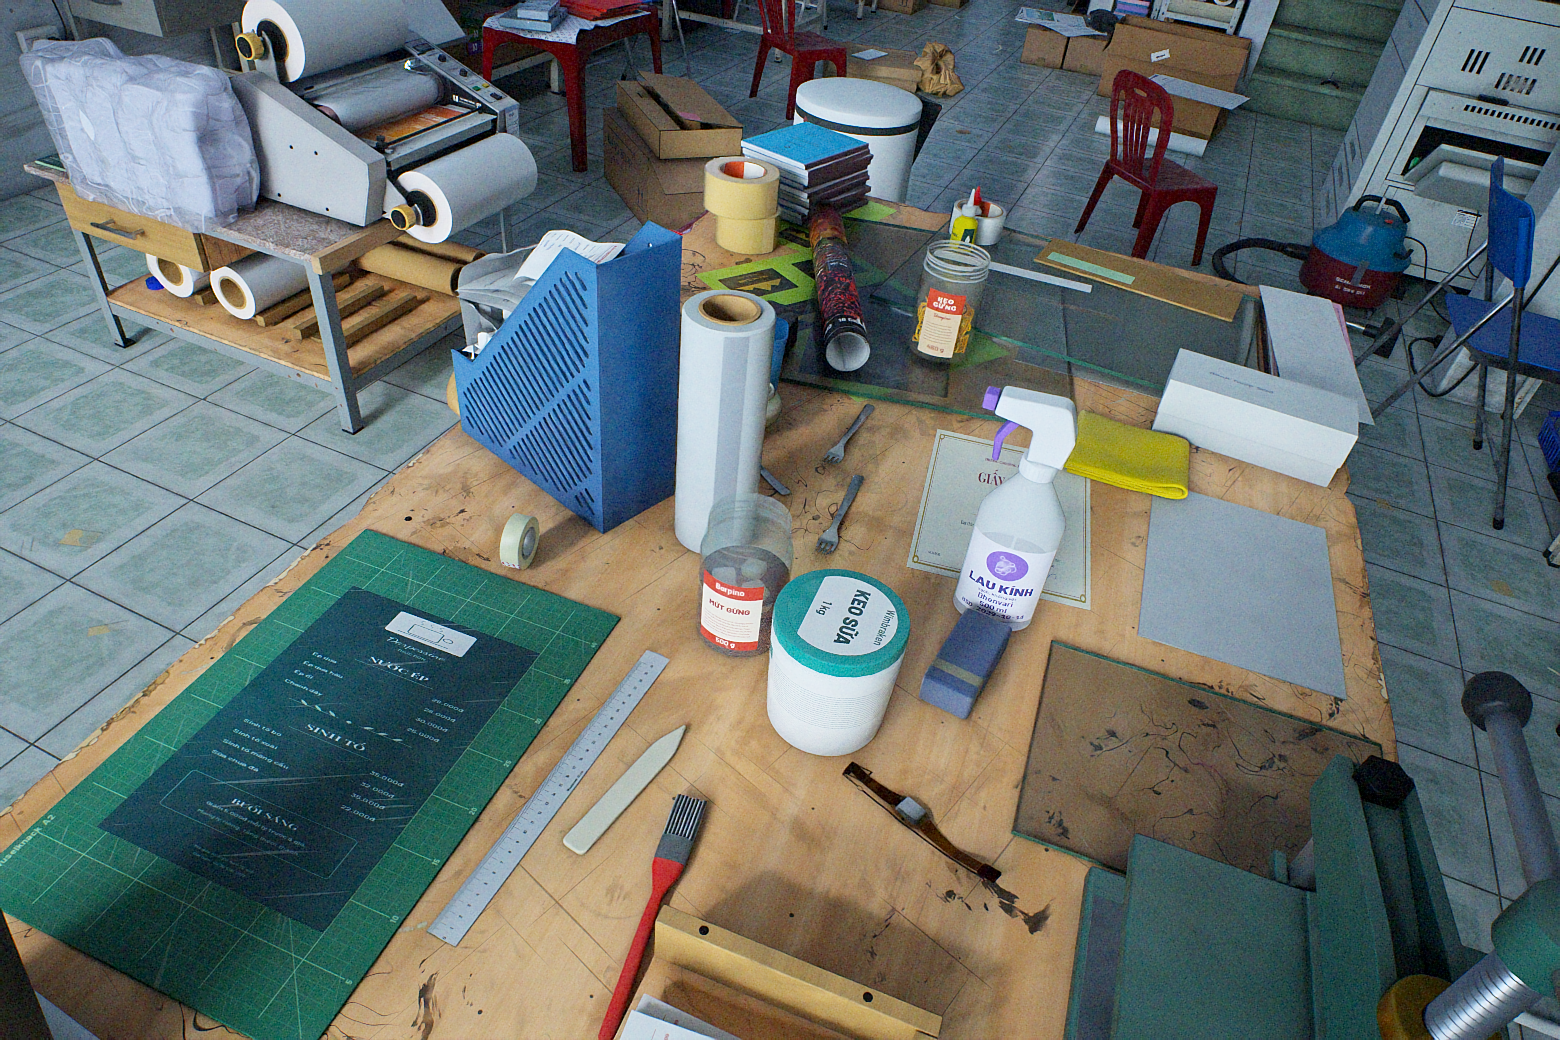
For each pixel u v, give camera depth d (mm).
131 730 801
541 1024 655
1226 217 4152
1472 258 2557
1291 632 1029
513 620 935
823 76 5085
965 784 841
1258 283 3634
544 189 3672
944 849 788
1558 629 2244
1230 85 5170
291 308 2481
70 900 684
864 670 771
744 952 644
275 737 806
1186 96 4869
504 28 3586
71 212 2312
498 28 3591
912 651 957
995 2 7262
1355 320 3465
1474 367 2939
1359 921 518
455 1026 648
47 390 2403
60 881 694
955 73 5547
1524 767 455
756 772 830
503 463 1127
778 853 773
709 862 761
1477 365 2933
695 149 3307
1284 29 5449
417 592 951
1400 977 504
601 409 947
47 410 2340
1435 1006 448
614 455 997
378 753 804
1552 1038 1480
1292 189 4537
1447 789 1845
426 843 746
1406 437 2859
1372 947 496
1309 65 5489
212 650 875
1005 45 6208
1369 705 959
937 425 1277
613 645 926
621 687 886
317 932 685
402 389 2552
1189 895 637
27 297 2735
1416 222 3513
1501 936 403
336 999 651
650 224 931
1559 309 2796
